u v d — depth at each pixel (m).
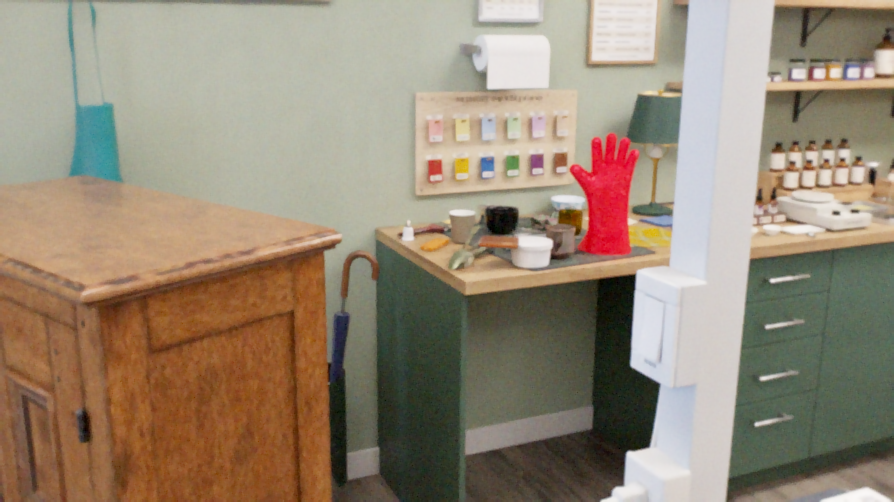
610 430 3.315
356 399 2.986
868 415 3.086
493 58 2.749
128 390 1.330
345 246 2.839
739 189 0.903
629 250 2.543
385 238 2.785
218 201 2.635
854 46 3.565
